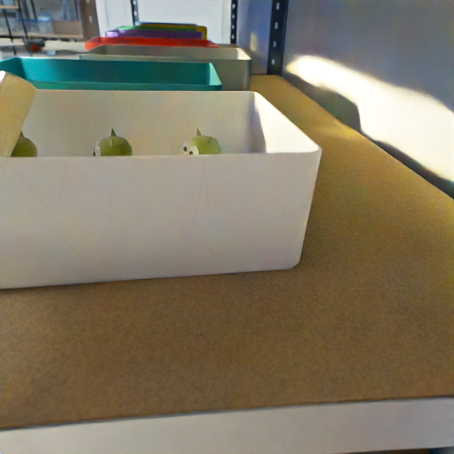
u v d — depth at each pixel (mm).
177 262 285
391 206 416
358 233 363
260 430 210
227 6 3175
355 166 522
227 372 220
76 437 197
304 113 787
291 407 203
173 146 455
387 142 613
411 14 547
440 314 268
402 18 569
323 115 775
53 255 266
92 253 270
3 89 317
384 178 486
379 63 636
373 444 226
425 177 518
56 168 234
